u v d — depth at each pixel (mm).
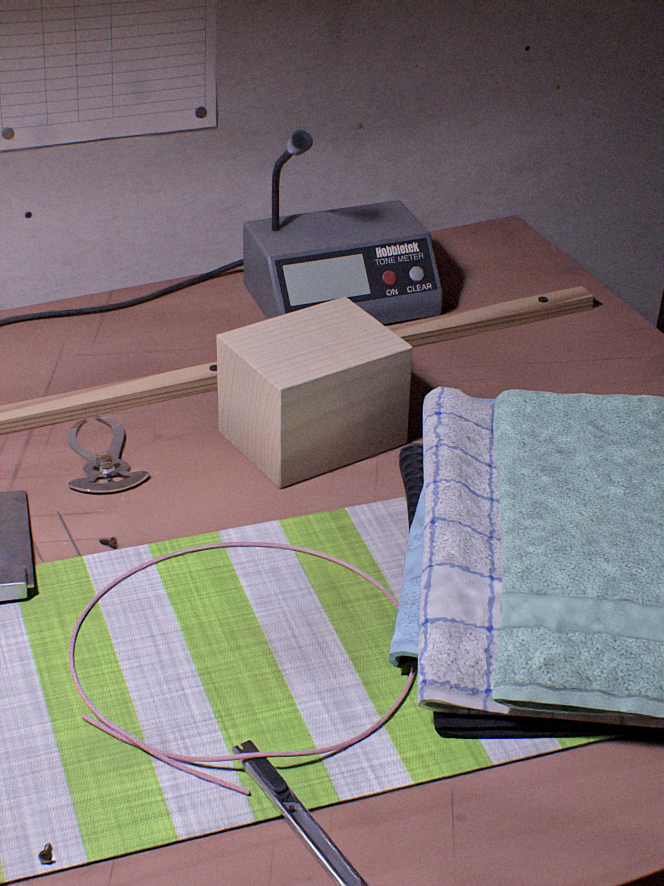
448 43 1232
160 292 1200
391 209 1205
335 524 963
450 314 1165
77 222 1180
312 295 1141
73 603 896
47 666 851
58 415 1050
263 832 760
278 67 1181
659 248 1438
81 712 822
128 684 841
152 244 1217
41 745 802
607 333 1170
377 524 963
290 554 937
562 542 858
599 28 1283
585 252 1404
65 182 1159
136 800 772
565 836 762
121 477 1004
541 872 743
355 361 981
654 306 1474
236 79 1172
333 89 1211
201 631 878
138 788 779
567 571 837
